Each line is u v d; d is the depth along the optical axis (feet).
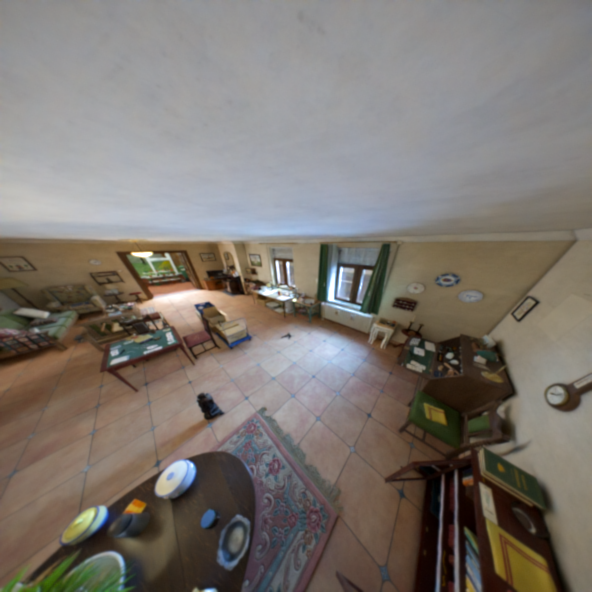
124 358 6.341
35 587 1.792
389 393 6.847
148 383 7.341
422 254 7.198
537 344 4.110
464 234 5.866
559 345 3.521
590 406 2.516
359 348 9.833
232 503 2.778
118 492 4.105
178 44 0.347
